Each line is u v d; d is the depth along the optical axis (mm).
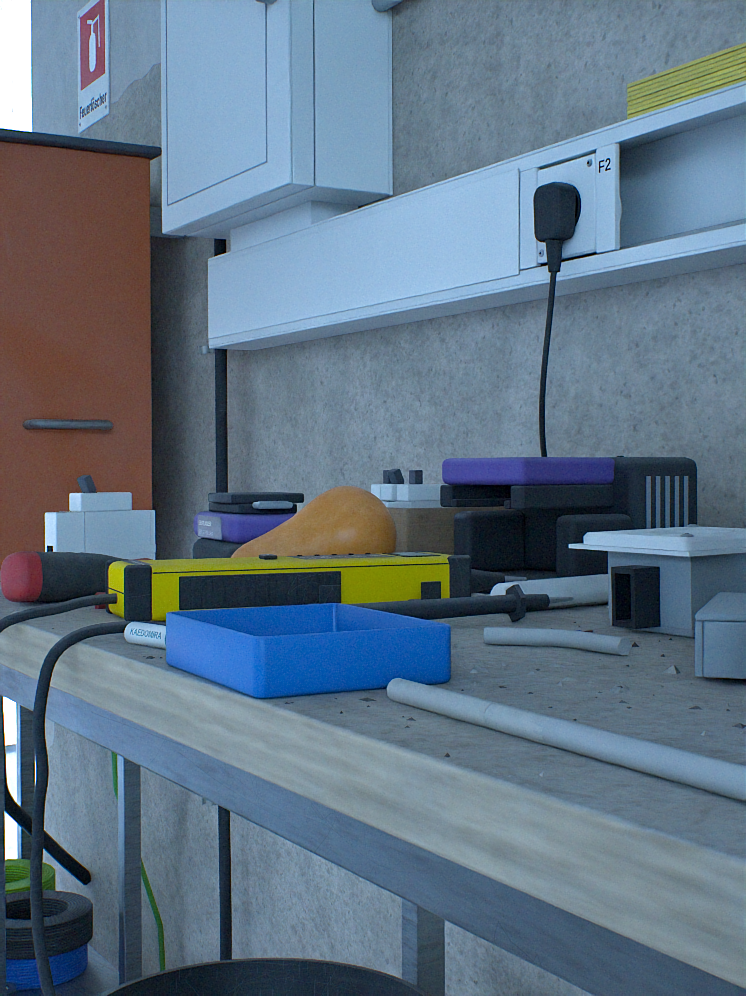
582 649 618
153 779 2055
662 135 1073
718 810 326
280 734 467
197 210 1580
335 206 1484
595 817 325
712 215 1039
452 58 1344
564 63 1195
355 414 1518
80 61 2293
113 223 1842
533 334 1238
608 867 321
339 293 1415
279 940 1698
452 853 377
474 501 966
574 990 1200
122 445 1853
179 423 1950
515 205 1153
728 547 657
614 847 319
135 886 1885
